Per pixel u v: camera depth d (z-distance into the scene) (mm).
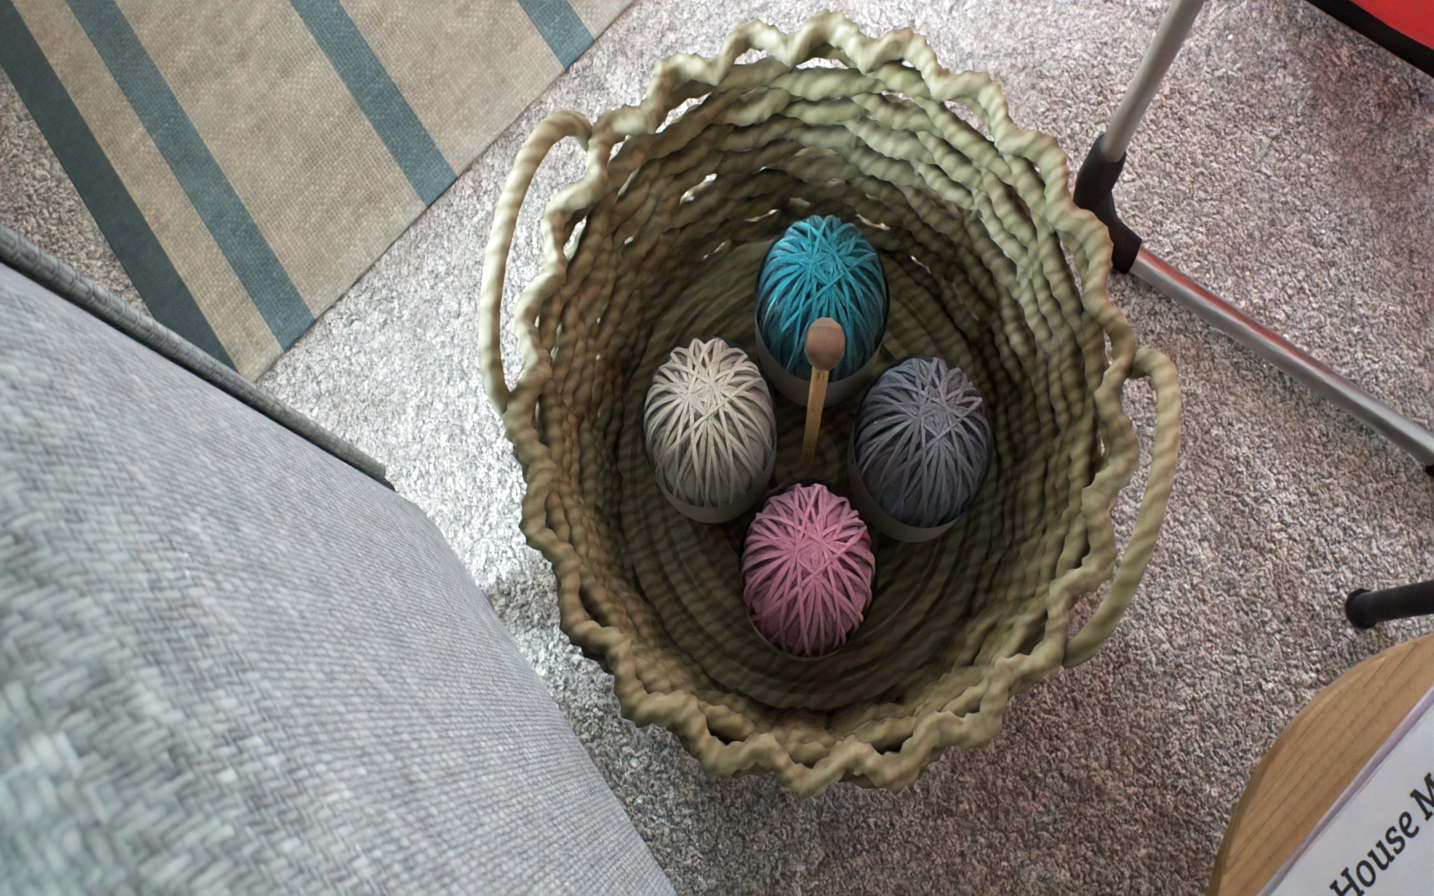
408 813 262
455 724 346
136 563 223
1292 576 757
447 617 434
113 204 820
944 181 677
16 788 177
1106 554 550
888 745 567
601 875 399
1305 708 589
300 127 826
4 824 174
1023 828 736
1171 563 761
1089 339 590
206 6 844
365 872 224
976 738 539
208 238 814
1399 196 796
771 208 754
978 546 754
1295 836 569
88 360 260
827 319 510
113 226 818
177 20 843
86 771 188
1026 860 733
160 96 834
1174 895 727
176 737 201
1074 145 810
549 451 576
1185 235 797
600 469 711
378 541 411
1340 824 560
